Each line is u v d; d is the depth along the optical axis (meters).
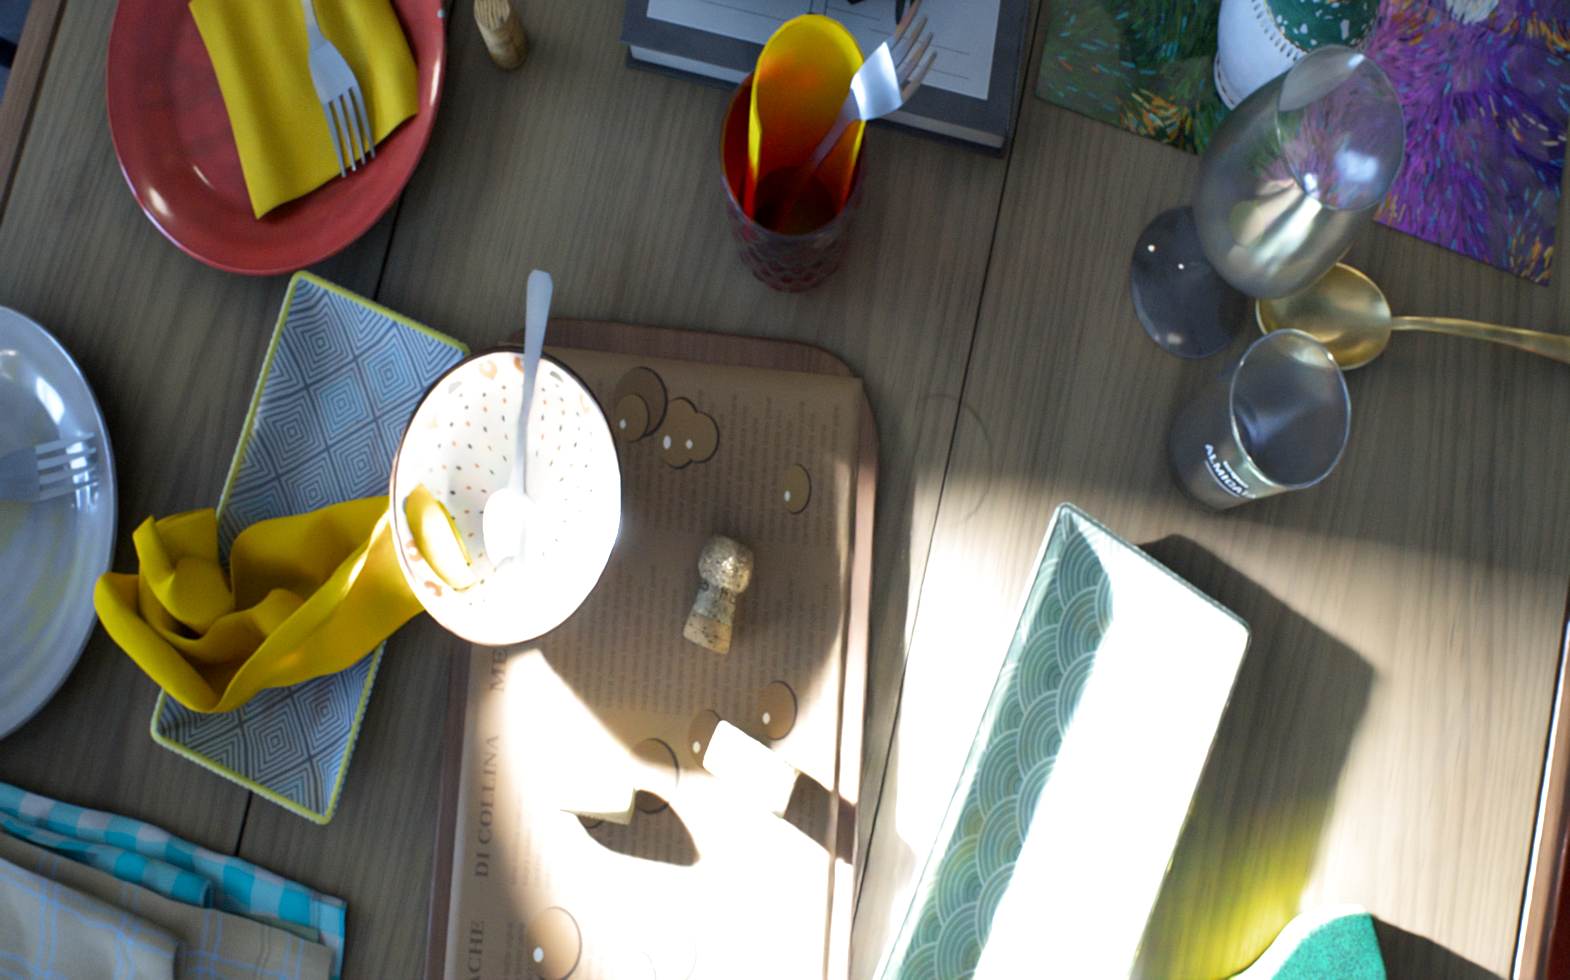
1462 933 0.682
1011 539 0.703
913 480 0.706
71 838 0.666
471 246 0.719
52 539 0.693
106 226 0.719
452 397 0.654
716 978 0.667
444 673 0.694
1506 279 0.721
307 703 0.685
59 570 0.691
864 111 0.576
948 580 0.701
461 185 0.723
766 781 0.654
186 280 0.716
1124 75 0.731
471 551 0.674
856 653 0.685
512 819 0.675
